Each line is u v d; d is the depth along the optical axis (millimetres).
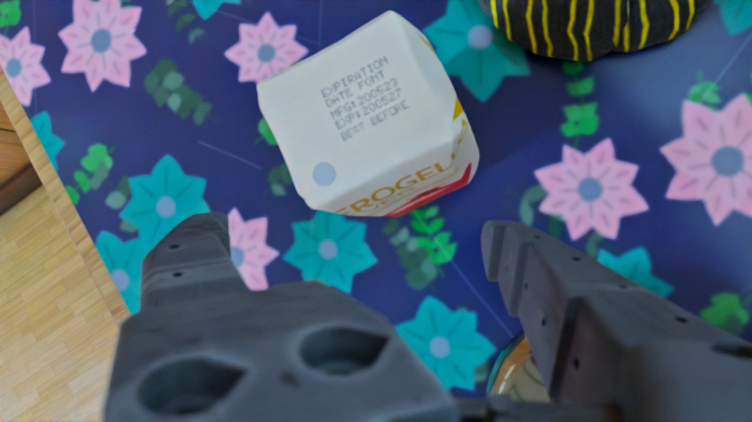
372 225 243
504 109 233
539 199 229
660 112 221
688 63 219
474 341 234
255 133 255
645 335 68
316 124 138
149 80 266
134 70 268
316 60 140
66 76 276
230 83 258
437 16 239
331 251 247
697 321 73
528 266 97
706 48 218
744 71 215
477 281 234
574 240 226
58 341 1126
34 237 1142
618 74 224
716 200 216
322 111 138
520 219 231
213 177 259
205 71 261
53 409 1126
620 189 223
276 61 254
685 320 73
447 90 141
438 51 239
